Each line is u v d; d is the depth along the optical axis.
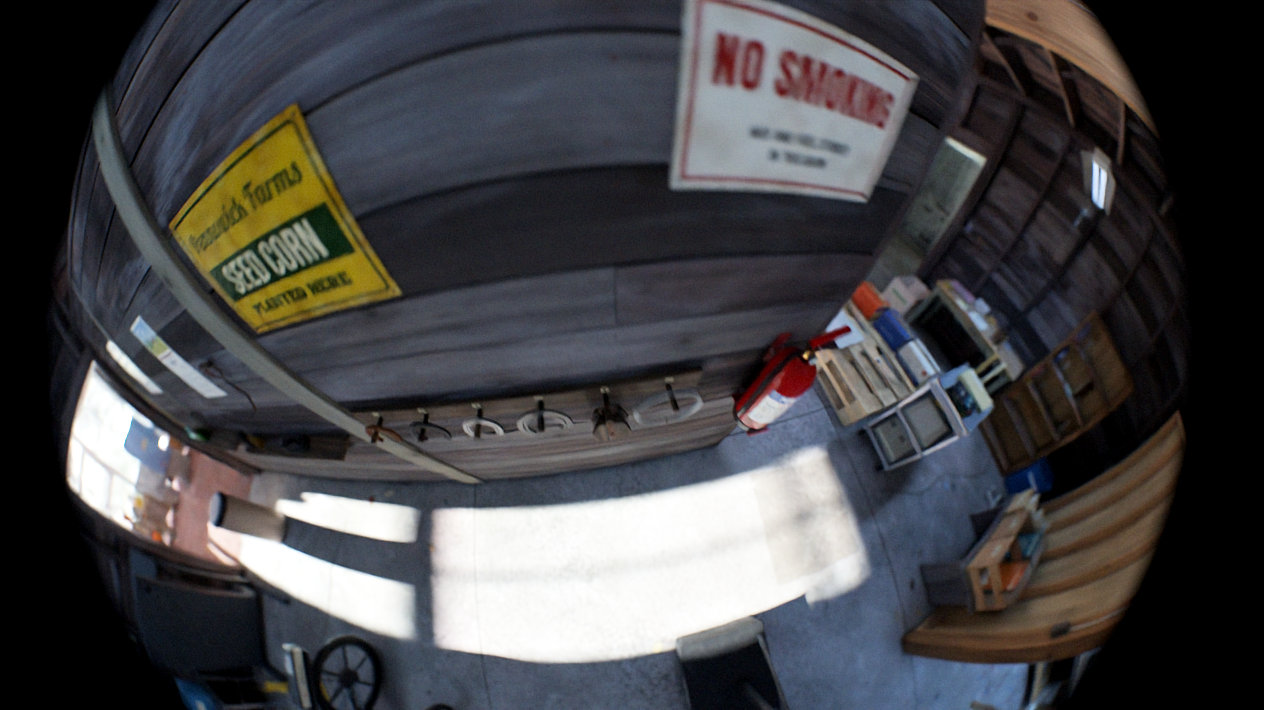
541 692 0.818
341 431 0.808
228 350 0.355
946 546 1.031
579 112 0.261
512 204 0.337
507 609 1.131
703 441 1.584
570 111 0.258
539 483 1.631
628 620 1.124
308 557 1.041
